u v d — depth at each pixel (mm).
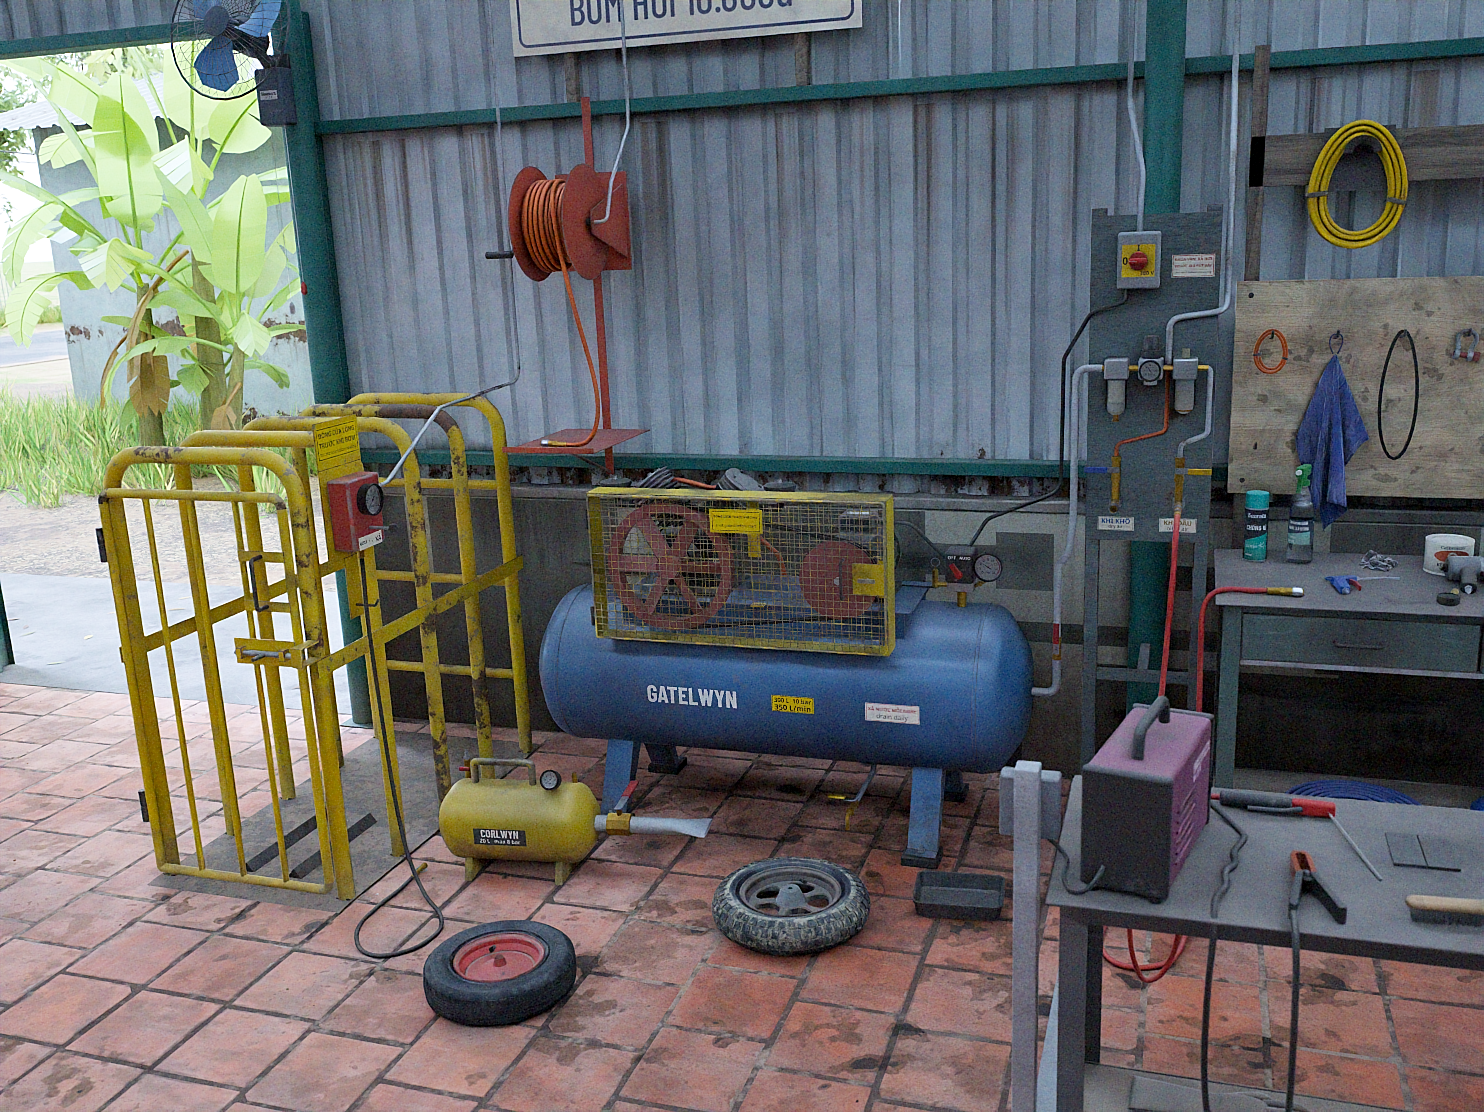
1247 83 3881
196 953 3609
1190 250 3589
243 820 4425
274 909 3829
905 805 4333
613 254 4470
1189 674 3870
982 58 4100
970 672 3786
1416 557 3828
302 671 3646
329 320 4870
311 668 3684
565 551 4882
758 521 3800
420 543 4146
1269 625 3465
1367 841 2311
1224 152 3947
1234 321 4050
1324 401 3789
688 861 4015
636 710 4130
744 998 3297
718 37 4247
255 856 4084
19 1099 3018
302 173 4726
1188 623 4240
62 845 4292
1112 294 3679
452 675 5170
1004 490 4417
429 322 4914
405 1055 3123
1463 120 3738
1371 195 3853
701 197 4503
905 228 4296
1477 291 3642
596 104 4437
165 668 6035
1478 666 3350
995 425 4377
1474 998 3173
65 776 4851
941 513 4405
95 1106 2983
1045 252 4195
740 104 4290
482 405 4588
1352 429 3791
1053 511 4286
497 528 4948
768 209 4436
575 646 4170
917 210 4289
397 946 3607
